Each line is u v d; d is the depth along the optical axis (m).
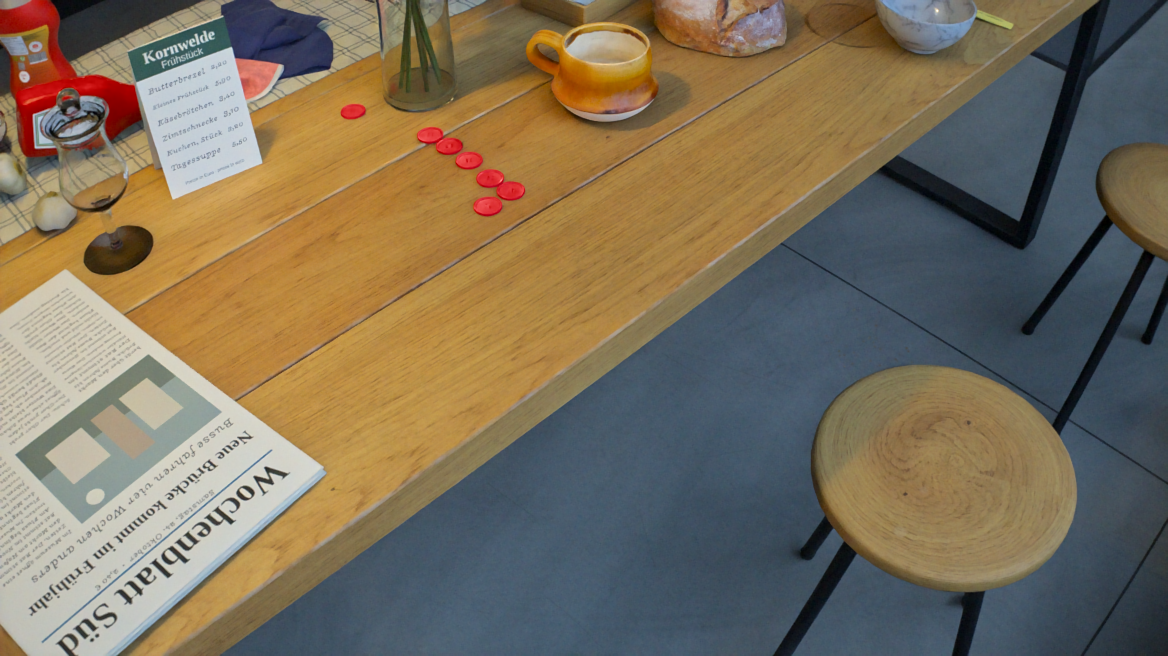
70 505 0.771
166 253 1.002
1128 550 1.626
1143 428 1.817
